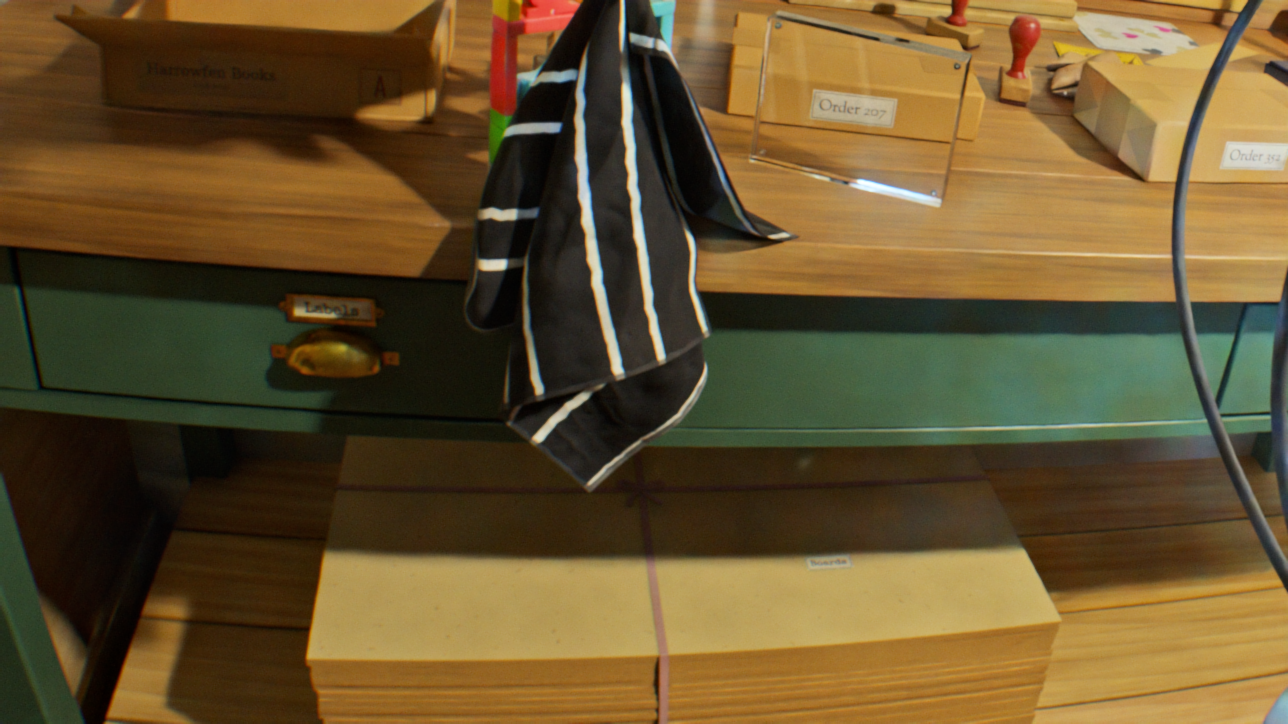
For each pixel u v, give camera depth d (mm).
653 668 1008
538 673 962
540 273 671
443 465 1155
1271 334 1011
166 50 708
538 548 1086
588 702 993
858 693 1115
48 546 1008
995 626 1151
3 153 599
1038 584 1227
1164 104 1050
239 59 734
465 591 1001
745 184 845
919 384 903
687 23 1162
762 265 775
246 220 634
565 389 668
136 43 686
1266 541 352
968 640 1142
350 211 668
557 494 1169
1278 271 933
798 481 1299
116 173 624
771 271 779
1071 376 951
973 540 1274
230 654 1063
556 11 746
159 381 680
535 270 672
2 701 693
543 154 686
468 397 773
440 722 938
